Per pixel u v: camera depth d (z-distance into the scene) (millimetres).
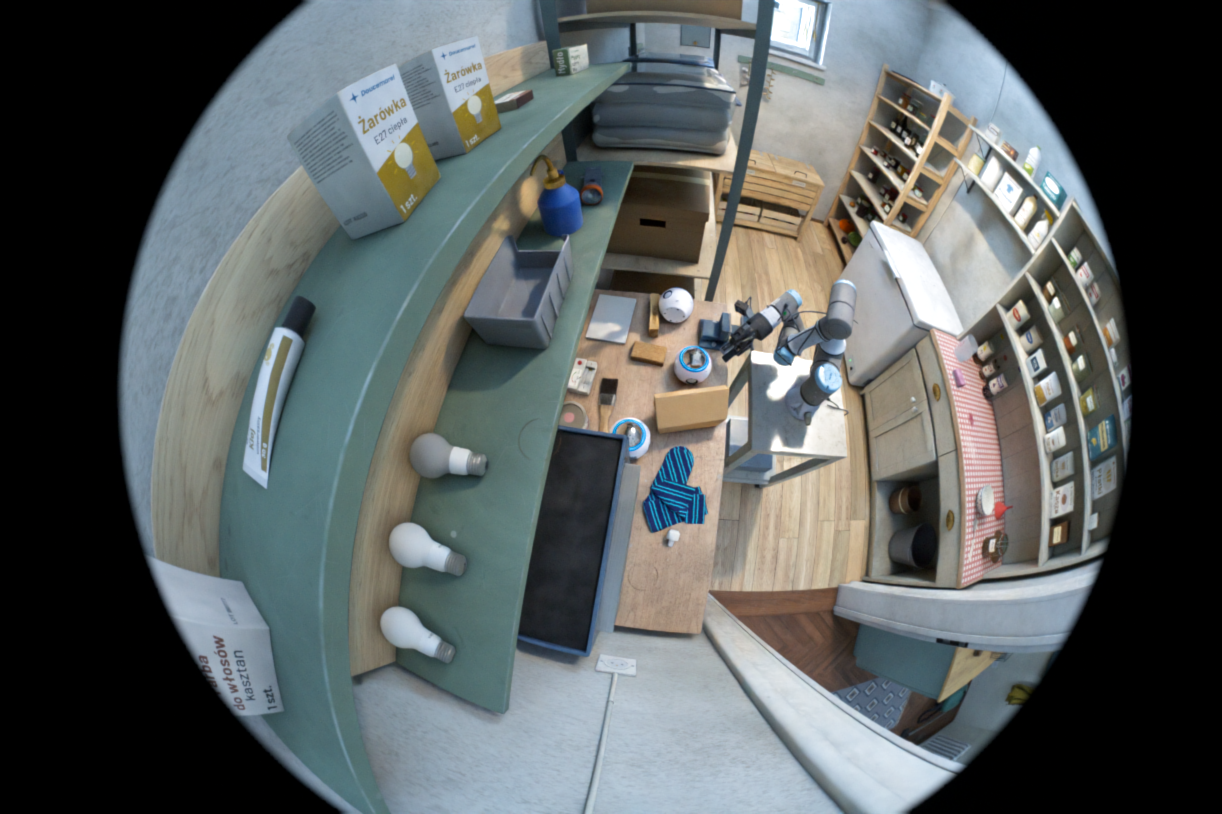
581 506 585
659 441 928
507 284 476
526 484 362
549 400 405
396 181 136
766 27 275
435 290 144
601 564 530
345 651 69
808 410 904
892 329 1390
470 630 283
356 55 89
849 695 991
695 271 1095
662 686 423
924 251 1385
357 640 197
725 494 1679
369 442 110
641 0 295
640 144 716
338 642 67
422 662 255
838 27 717
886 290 1432
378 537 278
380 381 115
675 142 691
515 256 481
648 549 802
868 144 1648
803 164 2042
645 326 1096
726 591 1448
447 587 306
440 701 230
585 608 502
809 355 2019
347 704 51
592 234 538
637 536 818
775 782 116
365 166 109
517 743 196
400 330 124
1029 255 474
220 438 86
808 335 725
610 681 429
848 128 1605
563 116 234
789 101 1607
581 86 289
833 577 1406
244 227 82
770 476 1492
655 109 605
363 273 139
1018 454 642
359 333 118
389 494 305
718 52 951
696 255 1076
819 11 675
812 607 1343
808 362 1039
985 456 799
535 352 436
